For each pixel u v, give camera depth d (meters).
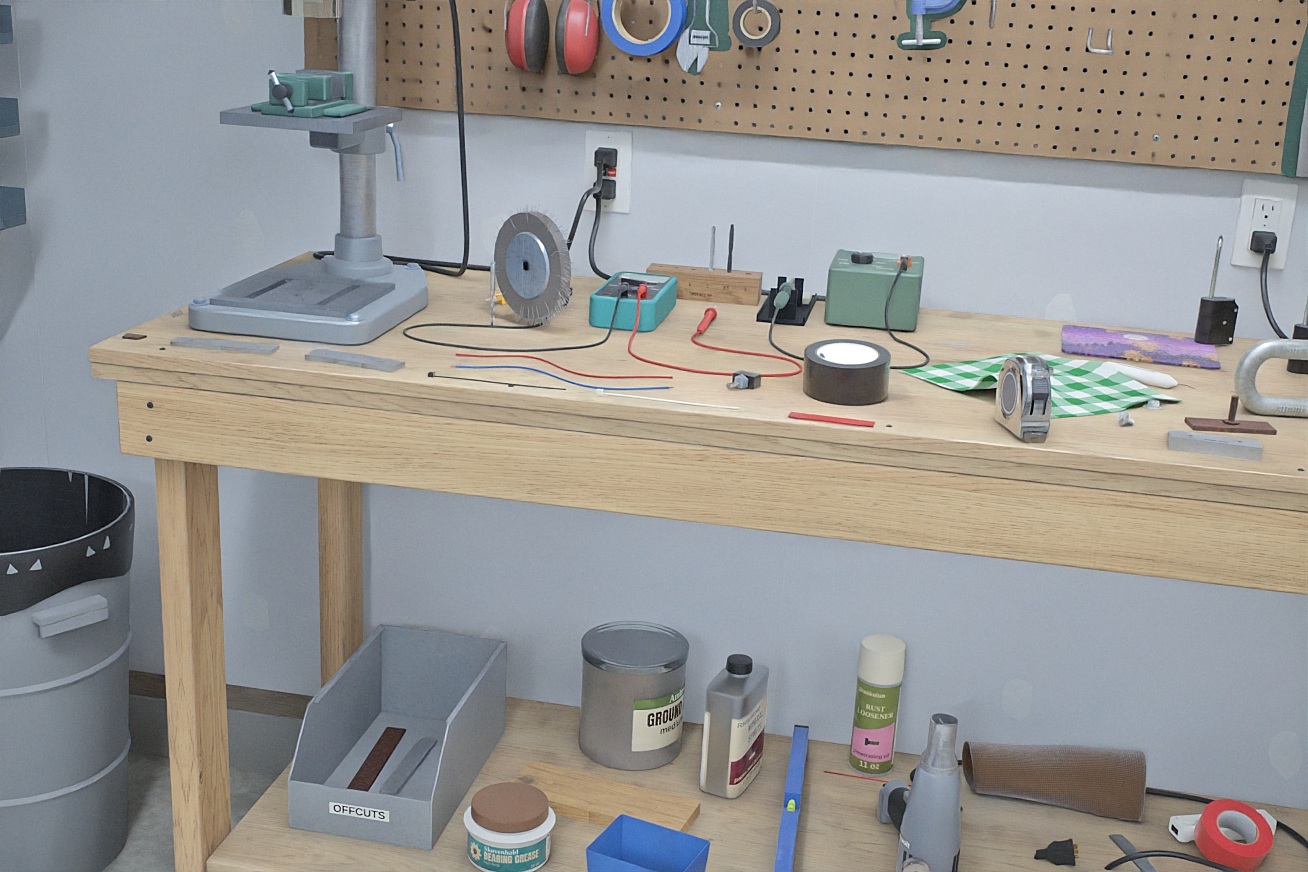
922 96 2.097
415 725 2.365
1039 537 1.612
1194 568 1.590
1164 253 2.120
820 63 2.110
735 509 1.669
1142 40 2.023
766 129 2.150
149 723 2.658
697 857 1.946
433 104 2.232
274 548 2.527
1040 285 2.165
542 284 1.916
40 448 2.556
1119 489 1.581
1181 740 2.322
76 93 2.360
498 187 2.275
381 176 2.305
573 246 2.279
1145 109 2.047
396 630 2.352
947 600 2.329
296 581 2.537
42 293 2.472
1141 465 1.568
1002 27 2.051
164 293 2.431
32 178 2.416
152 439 1.782
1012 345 1.999
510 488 1.713
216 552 1.941
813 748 2.370
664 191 2.229
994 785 2.235
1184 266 2.120
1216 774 2.327
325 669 2.430
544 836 2.017
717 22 2.120
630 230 2.256
